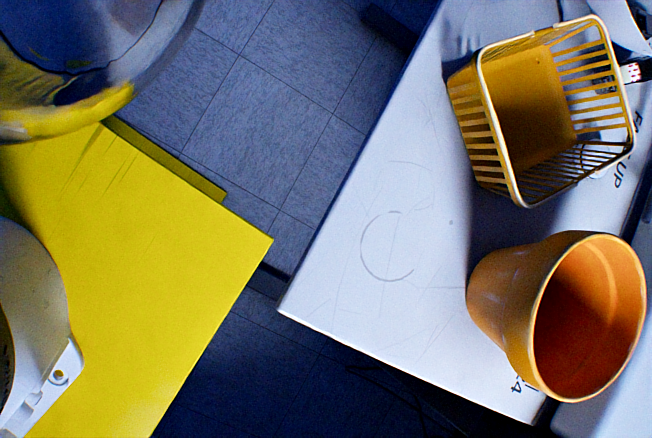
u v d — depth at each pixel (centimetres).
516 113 48.0
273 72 133.1
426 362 46.6
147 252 36.6
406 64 45.0
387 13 137.5
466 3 46.2
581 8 46.3
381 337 44.9
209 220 37.9
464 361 48.0
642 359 45.4
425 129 45.3
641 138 55.0
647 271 49.0
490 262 45.0
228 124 130.1
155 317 37.0
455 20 45.8
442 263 46.5
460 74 45.2
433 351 46.8
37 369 27.1
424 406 153.2
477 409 73.7
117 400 36.2
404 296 45.4
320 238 42.7
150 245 36.6
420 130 45.1
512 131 48.0
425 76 45.1
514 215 48.9
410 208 45.2
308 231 138.4
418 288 45.8
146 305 36.7
